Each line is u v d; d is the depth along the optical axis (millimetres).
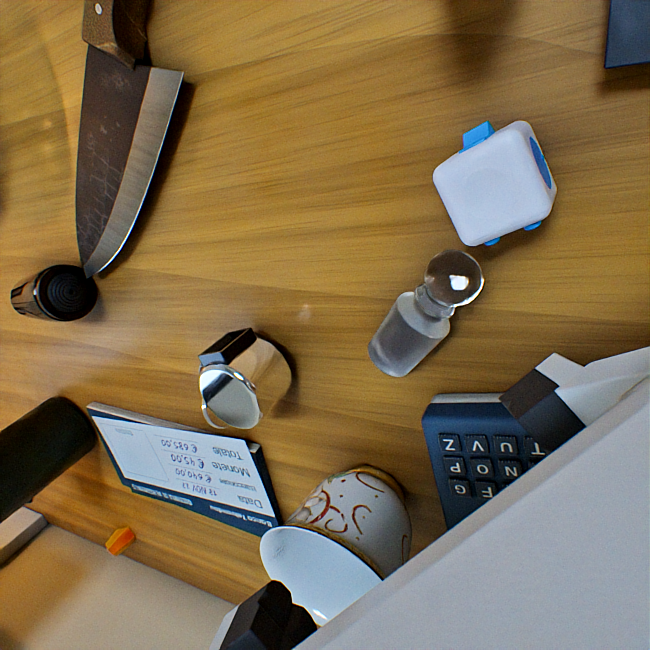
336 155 218
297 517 257
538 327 209
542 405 78
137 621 529
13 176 348
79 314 348
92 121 267
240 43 215
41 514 709
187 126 251
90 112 264
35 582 617
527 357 218
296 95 214
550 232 189
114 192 286
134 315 355
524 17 161
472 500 230
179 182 272
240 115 232
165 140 262
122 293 350
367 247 232
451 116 187
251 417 265
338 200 228
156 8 227
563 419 77
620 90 158
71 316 344
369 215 224
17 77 297
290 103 217
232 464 368
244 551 447
